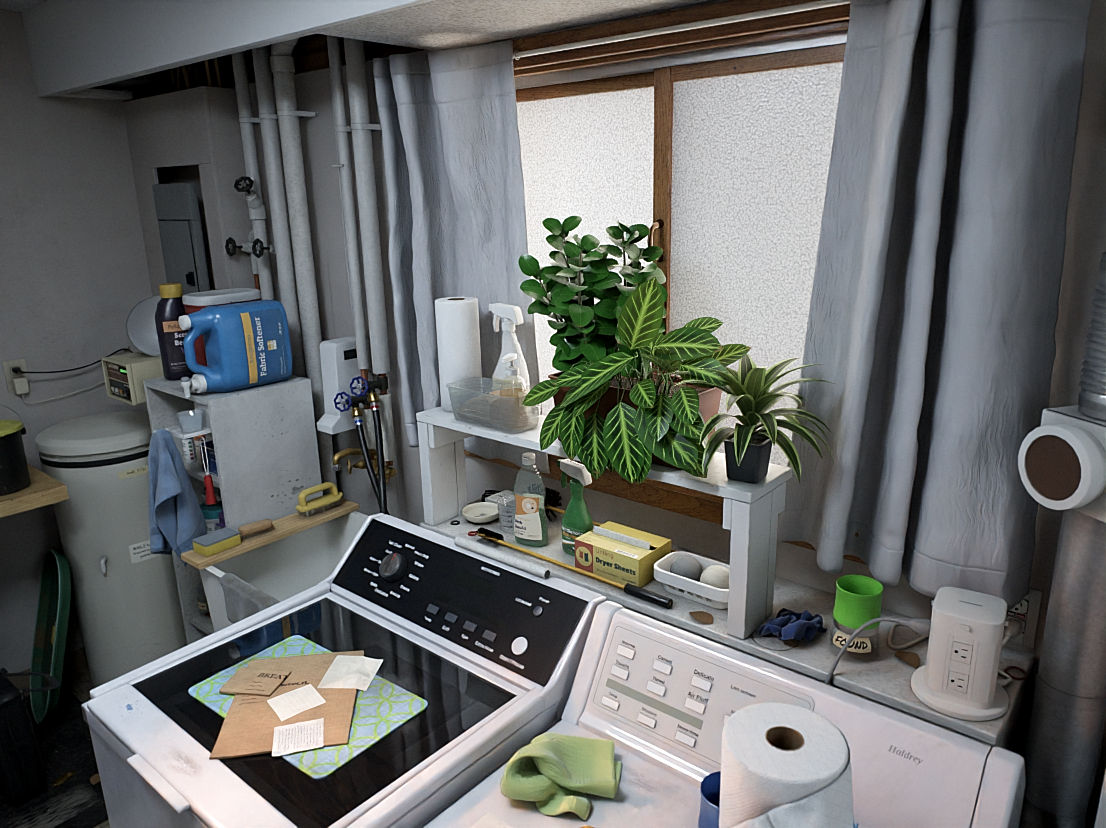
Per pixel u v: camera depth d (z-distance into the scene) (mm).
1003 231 1214
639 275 1643
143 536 2875
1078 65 1191
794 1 1463
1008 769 1034
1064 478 1176
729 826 942
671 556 1766
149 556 2903
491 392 1885
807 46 1511
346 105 2368
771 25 1499
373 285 2334
